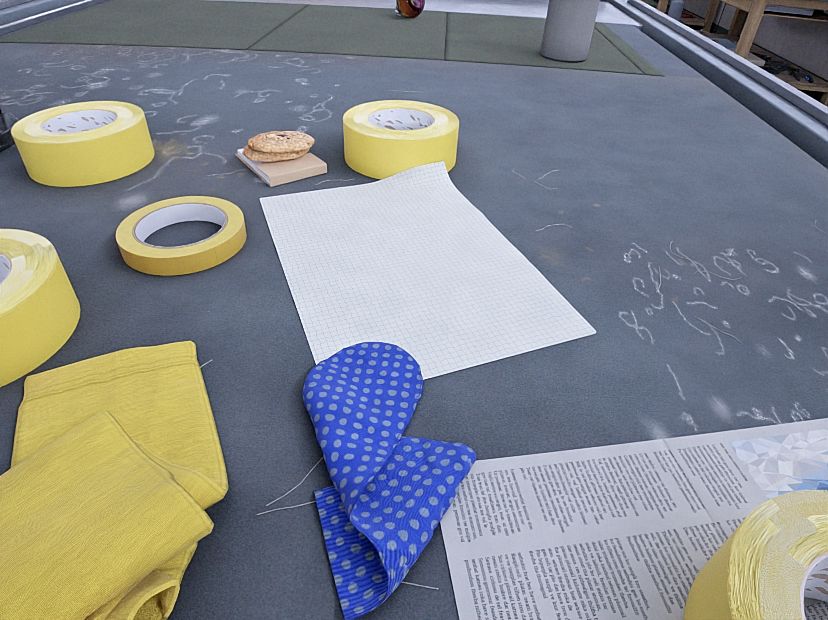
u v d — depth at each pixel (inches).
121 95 31.18
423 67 38.55
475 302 16.59
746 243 20.36
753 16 137.61
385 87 34.20
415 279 17.37
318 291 16.62
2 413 12.38
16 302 12.72
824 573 9.06
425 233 19.76
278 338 14.93
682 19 227.34
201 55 39.06
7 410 12.46
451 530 10.63
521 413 13.16
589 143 27.94
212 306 15.91
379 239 19.28
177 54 39.12
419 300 16.52
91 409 12.38
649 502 11.29
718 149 28.31
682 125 31.14
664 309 16.77
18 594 7.85
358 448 11.56
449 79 36.33
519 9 61.54
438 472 11.19
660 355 15.05
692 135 29.84
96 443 10.83
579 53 41.28
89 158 21.22
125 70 35.41
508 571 10.01
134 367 13.46
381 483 11.20
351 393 13.06
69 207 20.31
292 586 9.64
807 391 14.14
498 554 10.27
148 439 11.80
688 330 15.99
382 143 22.21
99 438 10.93
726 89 39.98
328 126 28.18
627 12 63.21
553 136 28.49
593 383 14.07
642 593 9.76
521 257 18.71
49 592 7.93
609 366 14.61
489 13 58.29
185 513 9.14
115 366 13.46
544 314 16.27
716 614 8.15
